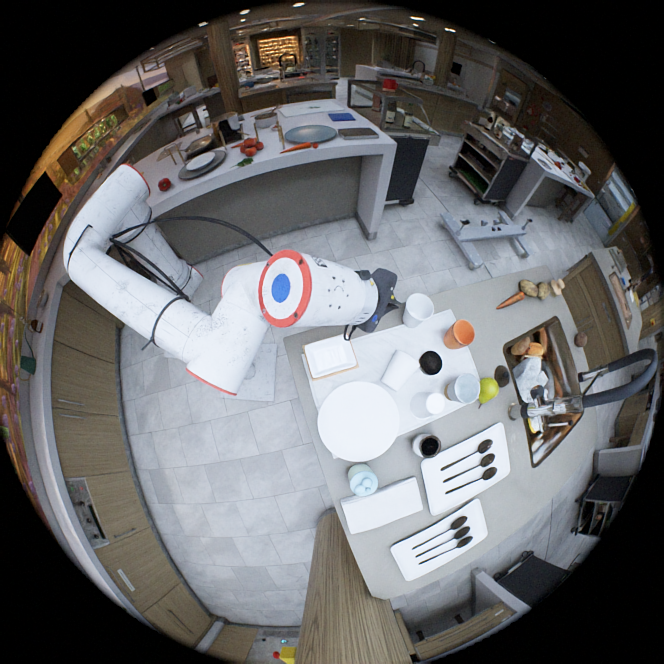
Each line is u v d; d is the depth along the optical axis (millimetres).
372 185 1362
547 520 992
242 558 1102
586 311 1067
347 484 539
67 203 945
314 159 1006
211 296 1723
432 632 638
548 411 399
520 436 547
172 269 548
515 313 677
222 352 265
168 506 1207
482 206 2062
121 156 1395
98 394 1140
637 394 876
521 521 438
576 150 1510
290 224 1783
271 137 1020
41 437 476
